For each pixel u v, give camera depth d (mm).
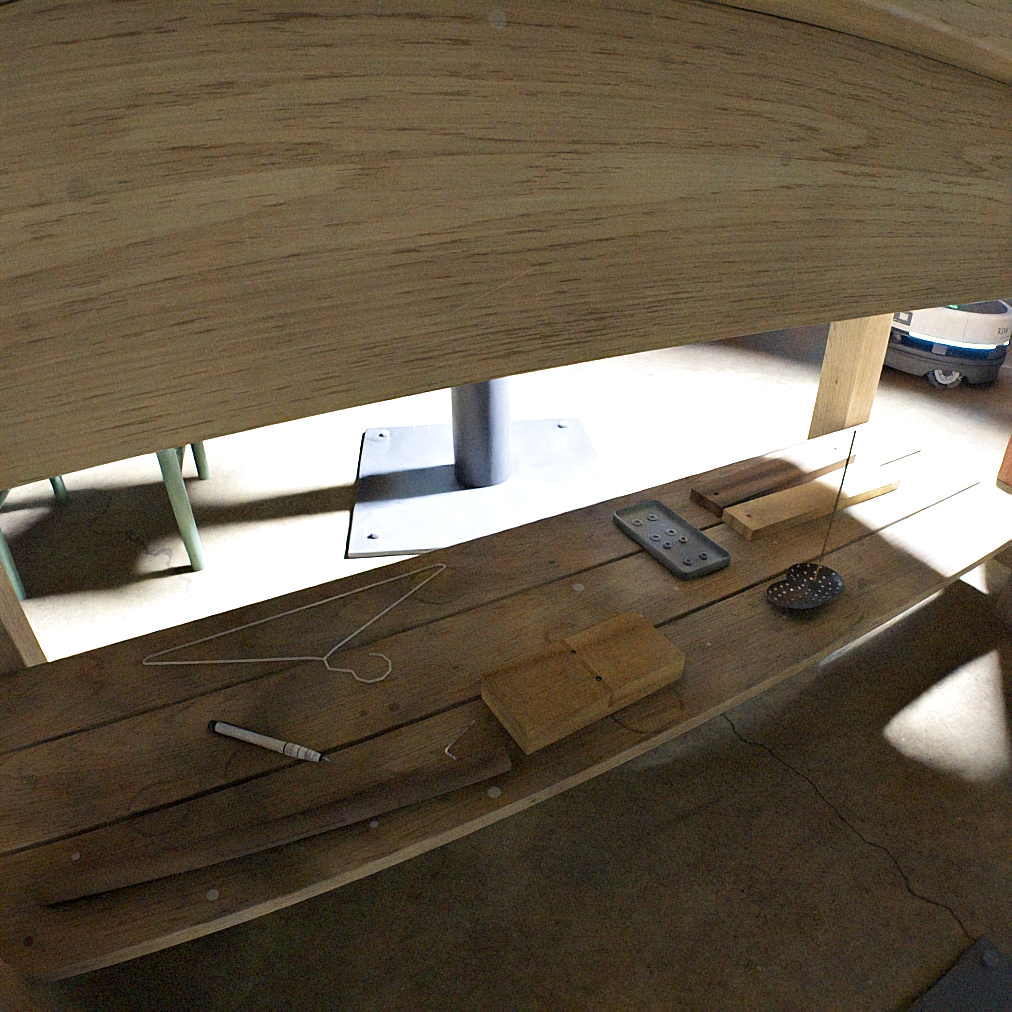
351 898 697
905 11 222
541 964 638
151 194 198
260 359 243
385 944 653
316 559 1235
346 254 239
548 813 798
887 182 353
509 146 248
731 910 682
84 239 194
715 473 1139
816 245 349
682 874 724
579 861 742
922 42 277
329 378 259
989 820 747
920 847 728
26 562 1209
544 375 2007
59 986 570
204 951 630
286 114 206
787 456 1154
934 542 964
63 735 654
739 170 302
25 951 448
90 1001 563
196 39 181
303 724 685
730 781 831
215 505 1392
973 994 558
